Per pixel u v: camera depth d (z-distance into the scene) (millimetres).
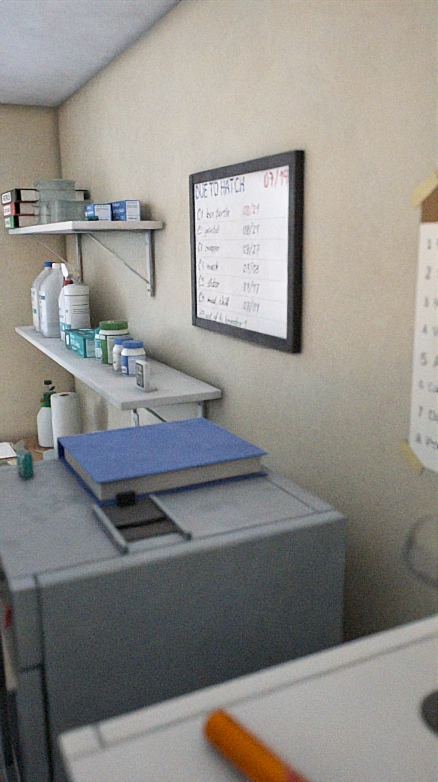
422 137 909
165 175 1773
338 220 1102
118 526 910
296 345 1244
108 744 528
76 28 1755
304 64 1141
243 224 1374
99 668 827
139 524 923
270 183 1259
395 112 952
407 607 1048
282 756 511
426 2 876
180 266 1747
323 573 953
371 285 1043
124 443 1170
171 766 503
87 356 2025
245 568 892
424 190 913
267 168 1253
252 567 897
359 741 525
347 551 1184
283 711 560
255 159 1291
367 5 981
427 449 964
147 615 842
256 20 1268
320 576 952
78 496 1036
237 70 1356
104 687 836
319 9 1086
